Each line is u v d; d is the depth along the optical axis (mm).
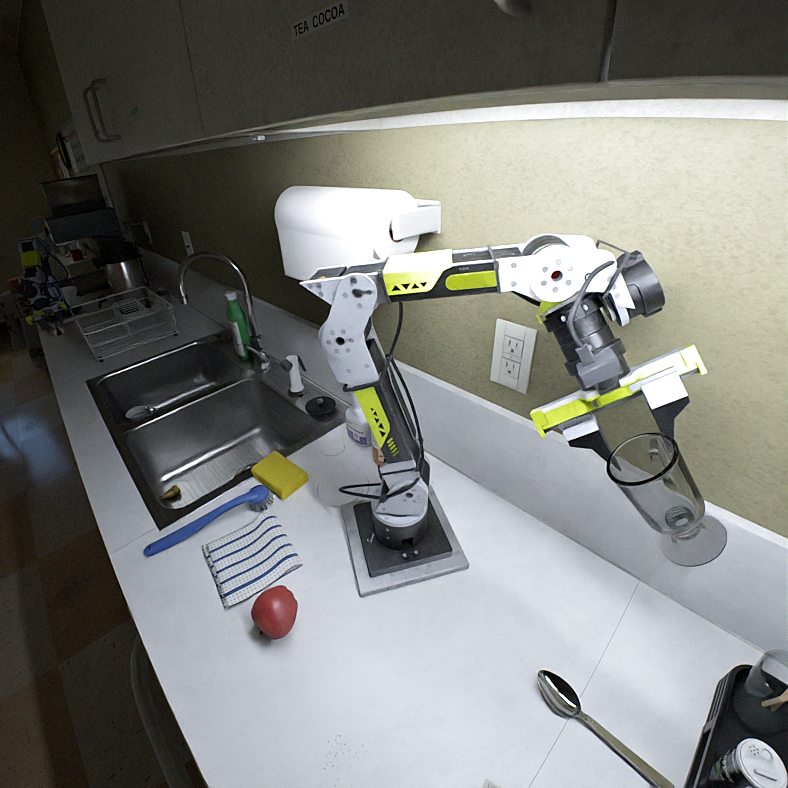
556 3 169
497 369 663
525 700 466
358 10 247
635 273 383
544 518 696
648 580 580
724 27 131
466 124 533
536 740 428
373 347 506
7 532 1801
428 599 592
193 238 1486
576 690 470
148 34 483
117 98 669
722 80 143
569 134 445
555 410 455
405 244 618
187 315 1687
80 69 789
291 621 531
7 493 2034
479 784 397
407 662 516
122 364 1319
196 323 1600
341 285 425
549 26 176
